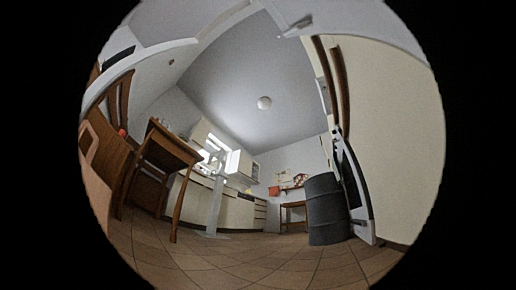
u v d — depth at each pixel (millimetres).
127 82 342
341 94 367
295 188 2573
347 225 619
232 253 516
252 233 1820
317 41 333
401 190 107
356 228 455
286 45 1518
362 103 274
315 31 228
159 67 750
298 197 2426
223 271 233
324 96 1263
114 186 165
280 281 179
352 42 153
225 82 2111
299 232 1750
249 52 1650
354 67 220
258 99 2428
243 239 1112
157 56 541
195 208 1205
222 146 3102
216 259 352
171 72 1212
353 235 545
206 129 2224
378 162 250
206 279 132
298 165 2972
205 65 1786
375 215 242
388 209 153
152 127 564
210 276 163
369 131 284
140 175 755
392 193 150
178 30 1055
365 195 359
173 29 991
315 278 151
